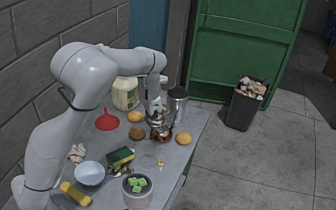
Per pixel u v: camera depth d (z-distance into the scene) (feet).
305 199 5.761
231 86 8.332
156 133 3.617
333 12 15.482
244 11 6.490
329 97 10.038
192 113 4.243
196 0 7.321
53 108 3.118
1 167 2.346
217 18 6.755
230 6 6.470
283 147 7.415
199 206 5.662
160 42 8.870
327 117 8.817
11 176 2.551
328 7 15.801
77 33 3.045
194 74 8.327
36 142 1.403
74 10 2.787
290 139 7.722
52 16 2.470
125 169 3.207
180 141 3.621
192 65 8.096
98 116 4.005
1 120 2.234
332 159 6.982
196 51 7.710
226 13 6.647
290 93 9.956
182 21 7.320
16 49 2.160
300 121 8.509
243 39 7.122
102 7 3.325
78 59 1.240
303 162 6.902
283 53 7.151
